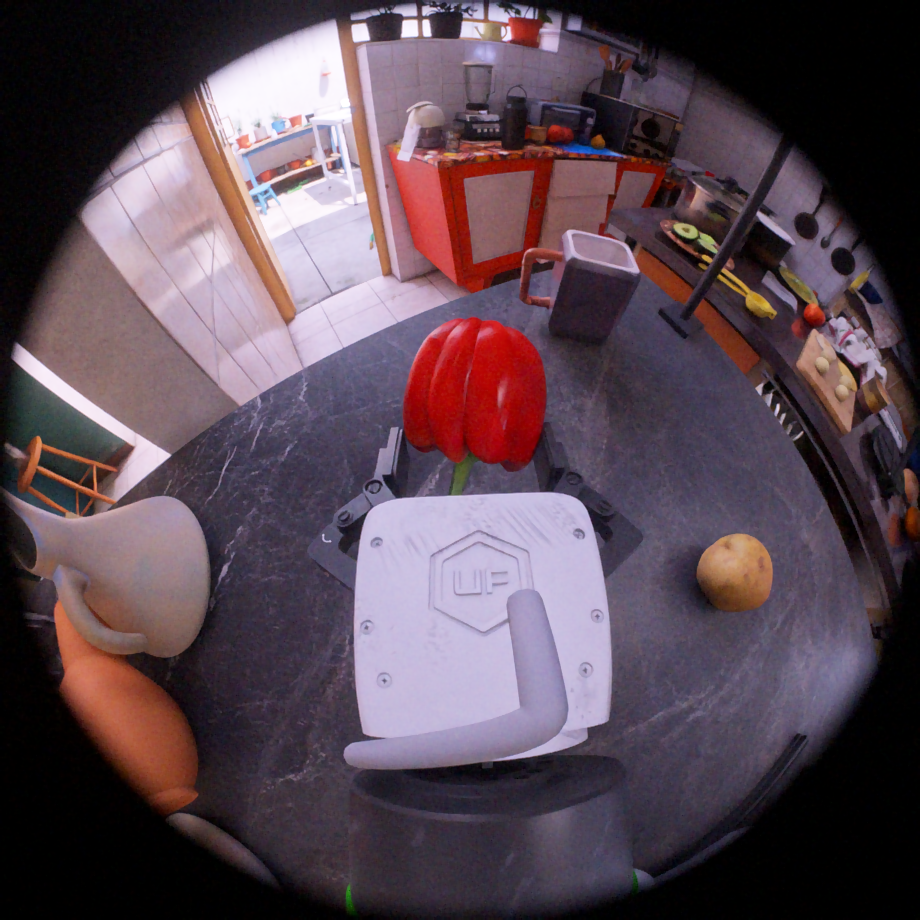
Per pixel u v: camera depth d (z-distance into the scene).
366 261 1.787
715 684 0.209
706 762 0.173
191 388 0.317
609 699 0.083
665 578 0.255
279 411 0.321
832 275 0.934
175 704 0.169
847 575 0.231
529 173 0.945
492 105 0.886
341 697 0.217
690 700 0.206
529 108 0.812
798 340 0.451
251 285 0.904
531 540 0.121
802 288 0.567
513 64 0.683
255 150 1.803
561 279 0.283
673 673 0.219
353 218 2.073
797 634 0.215
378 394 0.327
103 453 1.127
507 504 0.133
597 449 0.304
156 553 0.195
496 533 0.123
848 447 0.346
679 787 0.166
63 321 0.128
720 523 0.273
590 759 0.086
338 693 0.218
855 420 0.375
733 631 0.228
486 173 0.878
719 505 0.280
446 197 0.911
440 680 0.087
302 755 0.190
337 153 2.523
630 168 1.054
